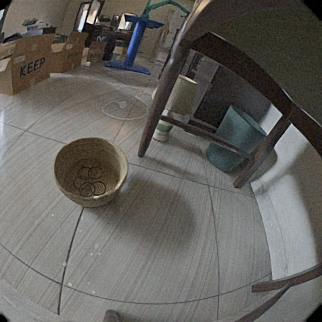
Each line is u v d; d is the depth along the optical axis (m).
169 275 0.249
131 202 0.359
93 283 0.185
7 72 0.334
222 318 0.156
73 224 0.260
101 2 1.940
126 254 0.260
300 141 0.354
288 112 0.277
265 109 0.571
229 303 0.197
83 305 0.136
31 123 0.403
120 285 0.203
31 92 0.557
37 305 0.071
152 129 0.397
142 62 2.624
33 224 0.209
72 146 0.326
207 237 0.350
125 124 0.599
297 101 0.206
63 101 0.581
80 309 0.125
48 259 0.176
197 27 0.101
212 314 0.172
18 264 0.119
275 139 0.348
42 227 0.217
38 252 0.173
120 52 2.326
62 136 0.425
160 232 0.325
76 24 2.551
